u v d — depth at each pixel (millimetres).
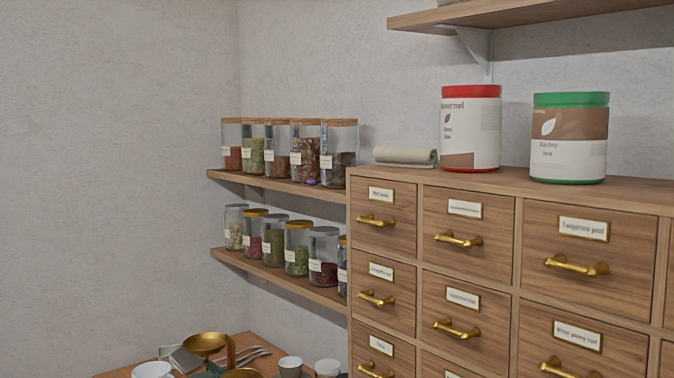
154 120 1923
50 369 1802
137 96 1878
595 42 1038
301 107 1812
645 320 741
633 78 992
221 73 2060
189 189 2033
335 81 1659
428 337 1065
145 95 1894
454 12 1041
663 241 715
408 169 1153
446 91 1083
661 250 718
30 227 1719
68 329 1823
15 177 1678
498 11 977
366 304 1203
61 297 1798
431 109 1374
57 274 1783
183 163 2007
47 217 1746
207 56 2019
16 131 1666
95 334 1879
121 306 1924
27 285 1732
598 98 876
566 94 878
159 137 1941
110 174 1851
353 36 1574
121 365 1947
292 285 1652
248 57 2045
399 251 1103
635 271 745
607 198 766
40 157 1714
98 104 1803
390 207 1110
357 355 1247
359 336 1234
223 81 2069
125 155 1875
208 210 2090
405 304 1106
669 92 948
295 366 1729
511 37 1177
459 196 969
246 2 2015
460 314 995
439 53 1335
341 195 1419
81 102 1770
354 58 1580
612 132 1031
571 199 806
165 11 1905
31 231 1722
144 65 1881
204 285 2114
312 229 1625
